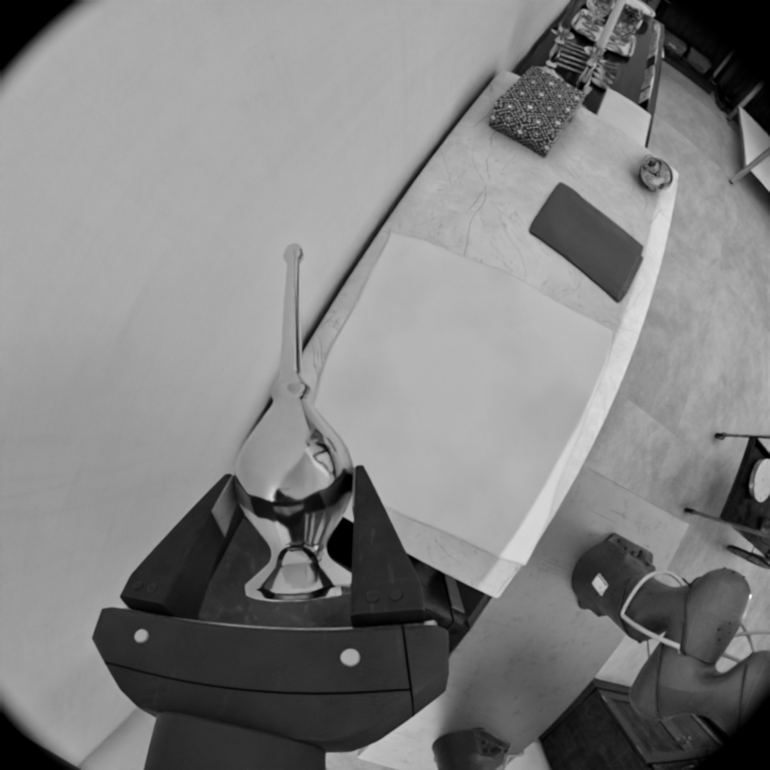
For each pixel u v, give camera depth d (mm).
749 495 982
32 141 79
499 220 543
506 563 507
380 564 116
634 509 616
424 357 538
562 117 476
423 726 614
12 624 156
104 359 206
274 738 56
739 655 1119
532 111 481
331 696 70
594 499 627
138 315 219
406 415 534
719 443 1290
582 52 652
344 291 554
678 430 1322
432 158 560
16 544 162
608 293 519
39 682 192
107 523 284
